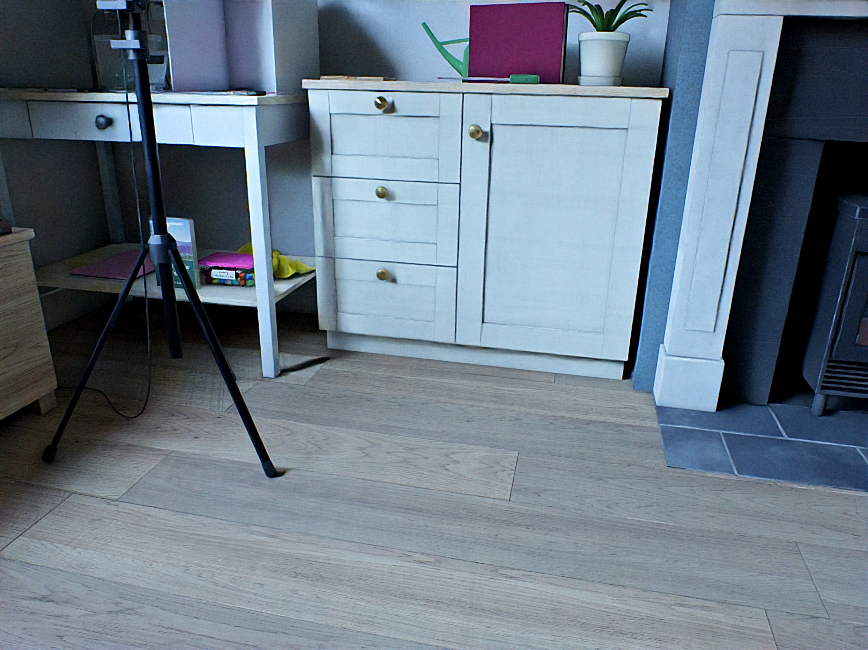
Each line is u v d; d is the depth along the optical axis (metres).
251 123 1.545
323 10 1.933
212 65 1.866
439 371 1.847
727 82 1.380
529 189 1.650
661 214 1.590
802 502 1.289
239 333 2.090
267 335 1.737
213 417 1.566
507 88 1.561
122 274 1.883
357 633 0.958
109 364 1.841
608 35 1.569
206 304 2.352
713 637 0.963
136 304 2.335
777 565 1.114
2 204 1.786
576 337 1.749
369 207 1.758
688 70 1.470
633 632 0.971
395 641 0.946
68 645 0.922
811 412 1.640
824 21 1.363
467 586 1.055
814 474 1.378
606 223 1.637
